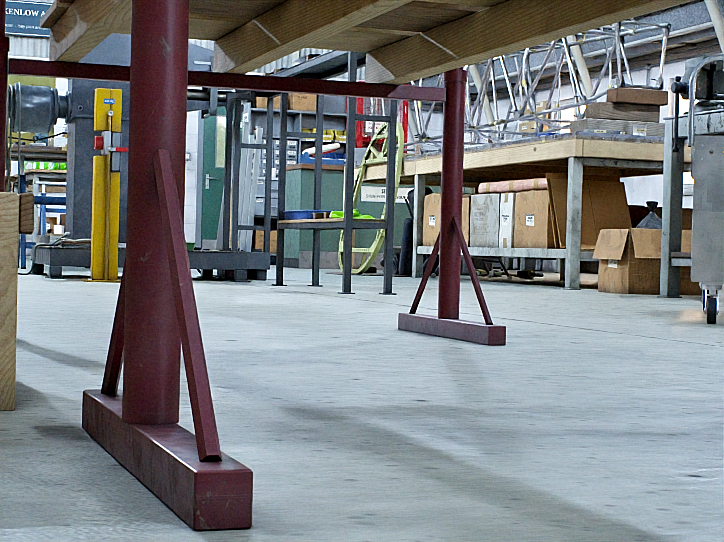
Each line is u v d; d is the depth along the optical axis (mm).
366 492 1086
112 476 1129
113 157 6664
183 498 949
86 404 1380
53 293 5042
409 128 18577
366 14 2140
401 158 9991
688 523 995
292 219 6696
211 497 922
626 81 14183
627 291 7003
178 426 1141
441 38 2706
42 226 12711
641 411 1707
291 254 12960
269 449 1303
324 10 2269
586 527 970
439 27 2717
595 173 9333
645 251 6972
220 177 17753
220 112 17732
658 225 7145
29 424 1434
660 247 7006
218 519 924
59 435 1359
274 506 1017
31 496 1031
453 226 3072
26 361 2180
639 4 2007
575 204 7586
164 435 1085
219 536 907
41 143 9088
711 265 4060
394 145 5928
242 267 7389
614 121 7838
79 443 1309
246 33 2744
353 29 2828
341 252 10689
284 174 6841
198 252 7309
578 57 13896
